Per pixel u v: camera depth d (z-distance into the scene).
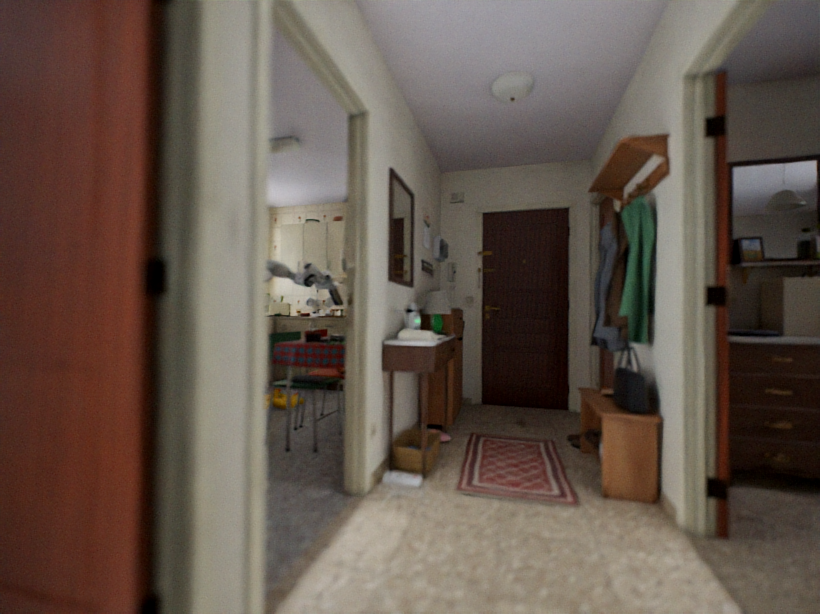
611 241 2.437
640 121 2.191
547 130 3.025
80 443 0.910
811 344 1.909
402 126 2.559
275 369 4.590
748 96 2.386
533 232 3.704
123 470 0.872
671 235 1.759
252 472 1.070
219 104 0.944
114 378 0.882
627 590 1.266
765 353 1.960
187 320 0.883
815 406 1.901
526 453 2.484
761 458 1.958
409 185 2.740
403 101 2.580
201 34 0.895
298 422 3.159
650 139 1.803
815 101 2.293
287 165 3.791
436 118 2.852
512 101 2.413
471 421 3.228
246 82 1.056
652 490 1.841
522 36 2.001
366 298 1.919
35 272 0.947
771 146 2.350
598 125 2.938
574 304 3.577
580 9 1.820
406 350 2.109
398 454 2.192
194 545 0.877
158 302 0.997
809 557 1.447
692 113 1.605
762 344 1.965
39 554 0.936
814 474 1.898
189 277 0.883
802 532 1.613
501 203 3.787
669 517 1.724
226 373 0.987
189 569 0.875
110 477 0.880
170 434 0.877
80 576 0.903
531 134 3.094
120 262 0.883
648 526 1.650
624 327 2.099
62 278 0.926
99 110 0.919
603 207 3.335
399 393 2.516
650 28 1.938
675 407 1.708
